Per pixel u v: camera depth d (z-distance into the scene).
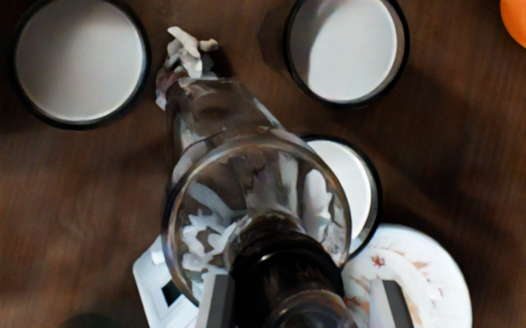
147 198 0.577
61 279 0.562
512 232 0.636
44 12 0.464
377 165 0.614
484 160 0.633
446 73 0.628
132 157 0.575
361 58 0.505
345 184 0.500
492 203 0.633
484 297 0.629
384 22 0.509
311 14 0.499
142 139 0.577
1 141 0.557
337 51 0.502
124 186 0.573
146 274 0.533
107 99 0.470
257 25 0.597
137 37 0.474
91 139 0.569
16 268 0.556
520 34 0.596
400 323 0.214
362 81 0.505
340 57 0.502
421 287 0.600
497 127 0.636
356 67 0.505
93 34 0.470
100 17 0.471
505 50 0.639
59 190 0.564
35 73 0.462
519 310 0.635
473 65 0.633
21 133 0.560
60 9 0.466
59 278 0.562
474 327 0.627
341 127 0.609
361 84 0.505
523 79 0.642
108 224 0.570
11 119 0.558
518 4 0.589
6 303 0.554
